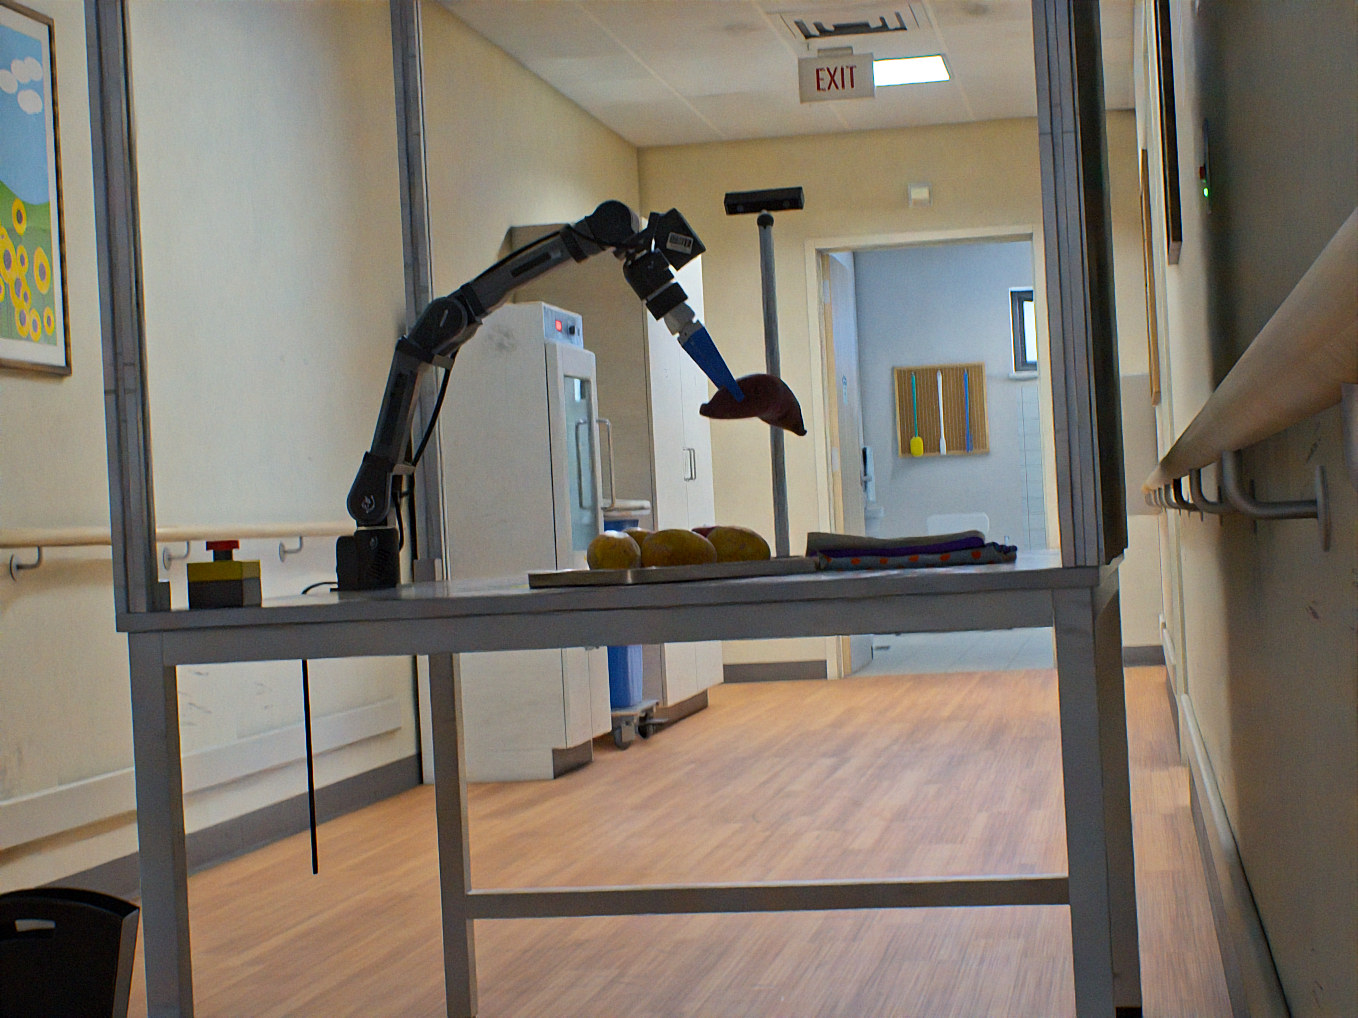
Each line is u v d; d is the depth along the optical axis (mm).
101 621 6025
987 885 4080
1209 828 4403
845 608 2891
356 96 8304
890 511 18142
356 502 3756
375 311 8386
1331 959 1897
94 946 4387
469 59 9809
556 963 4857
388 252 8573
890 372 18141
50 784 5695
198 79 6866
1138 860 5837
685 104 11948
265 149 7380
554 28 9987
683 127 12632
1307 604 1948
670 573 3129
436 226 9199
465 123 9695
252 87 7297
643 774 8511
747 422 13106
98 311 6107
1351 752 1614
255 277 7234
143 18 6496
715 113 12255
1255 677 2874
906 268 18123
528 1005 4439
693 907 4166
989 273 18028
